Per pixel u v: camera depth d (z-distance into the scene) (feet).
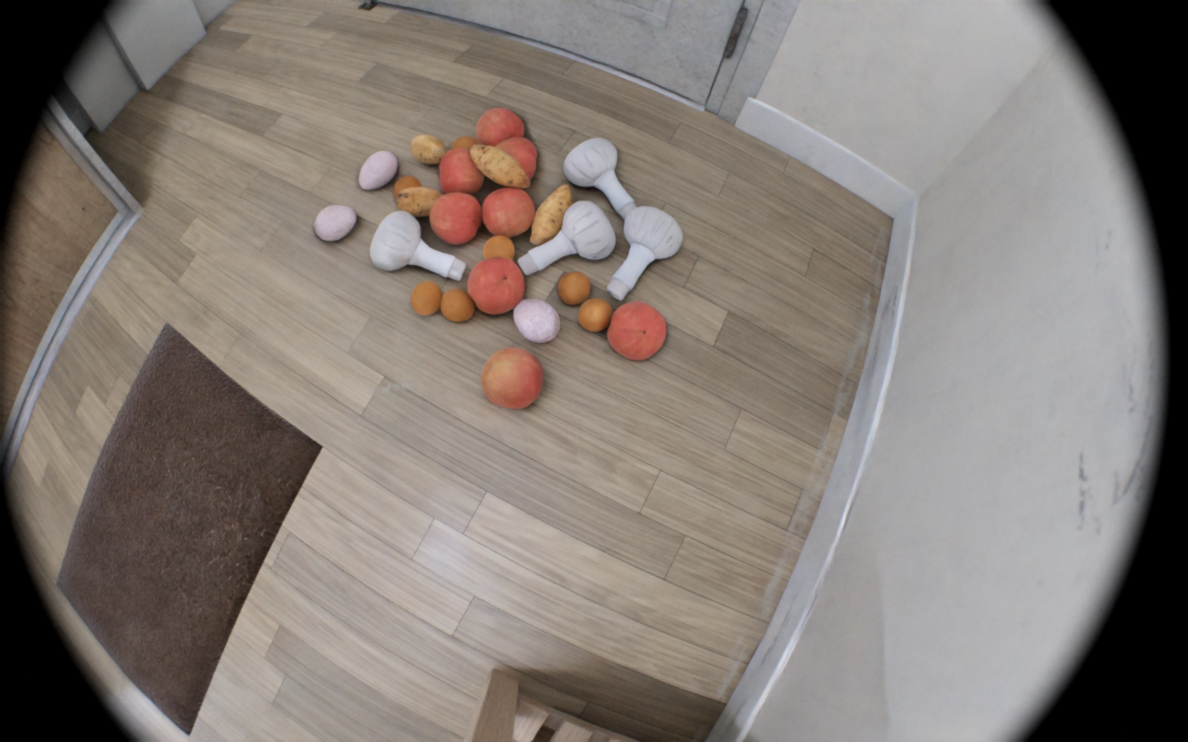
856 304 2.857
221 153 2.886
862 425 2.406
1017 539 1.040
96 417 2.212
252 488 2.201
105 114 2.870
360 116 3.032
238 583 2.031
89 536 1.937
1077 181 1.195
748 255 2.888
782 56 2.578
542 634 2.157
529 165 2.714
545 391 2.534
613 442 2.480
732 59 2.783
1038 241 1.426
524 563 2.262
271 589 2.080
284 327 2.524
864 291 2.894
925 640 1.199
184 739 1.660
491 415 2.474
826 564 2.065
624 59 3.182
